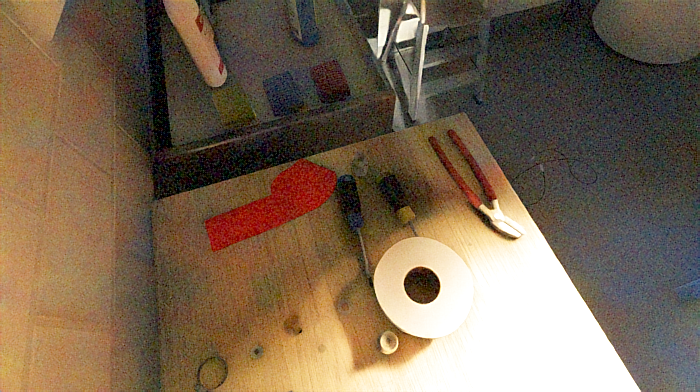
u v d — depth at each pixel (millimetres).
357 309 529
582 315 517
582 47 2047
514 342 502
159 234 595
